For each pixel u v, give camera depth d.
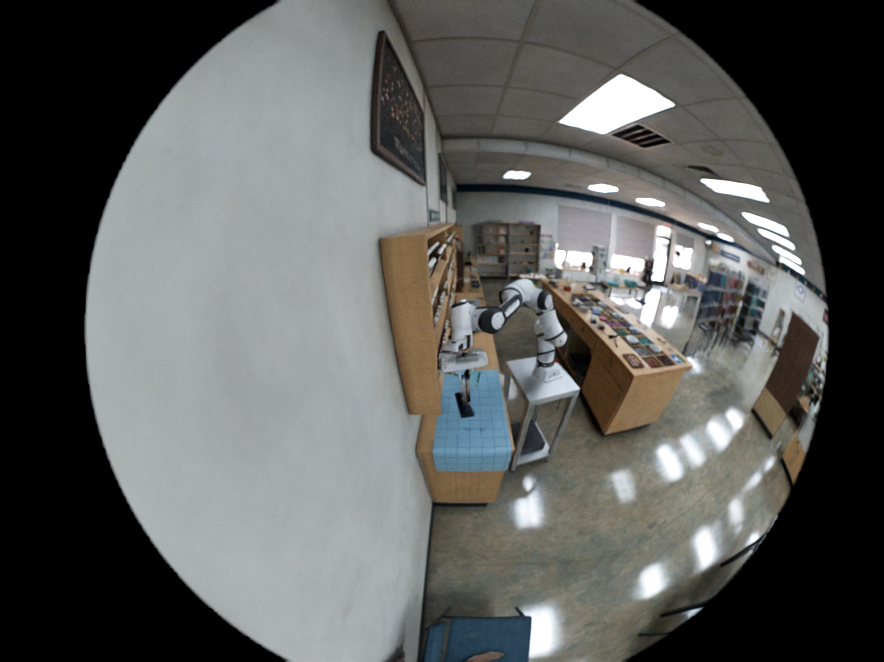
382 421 0.662
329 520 0.294
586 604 0.515
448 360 0.940
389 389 0.751
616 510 1.173
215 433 0.131
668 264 6.705
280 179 0.220
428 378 0.887
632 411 1.683
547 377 1.457
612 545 0.903
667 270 6.825
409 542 0.743
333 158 0.342
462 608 0.682
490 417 1.243
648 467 1.426
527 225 6.661
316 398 0.347
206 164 0.088
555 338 1.264
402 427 0.874
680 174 1.631
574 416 2.227
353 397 0.491
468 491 1.305
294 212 0.272
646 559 0.643
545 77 0.809
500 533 1.229
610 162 2.175
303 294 0.322
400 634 0.289
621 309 2.579
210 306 0.144
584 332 2.397
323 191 0.338
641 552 0.726
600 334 2.034
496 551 1.096
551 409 2.366
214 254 0.141
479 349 0.970
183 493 0.054
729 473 0.797
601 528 1.076
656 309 4.920
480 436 1.126
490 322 0.860
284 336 0.276
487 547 1.133
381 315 0.698
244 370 0.194
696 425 1.604
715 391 1.933
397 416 0.820
